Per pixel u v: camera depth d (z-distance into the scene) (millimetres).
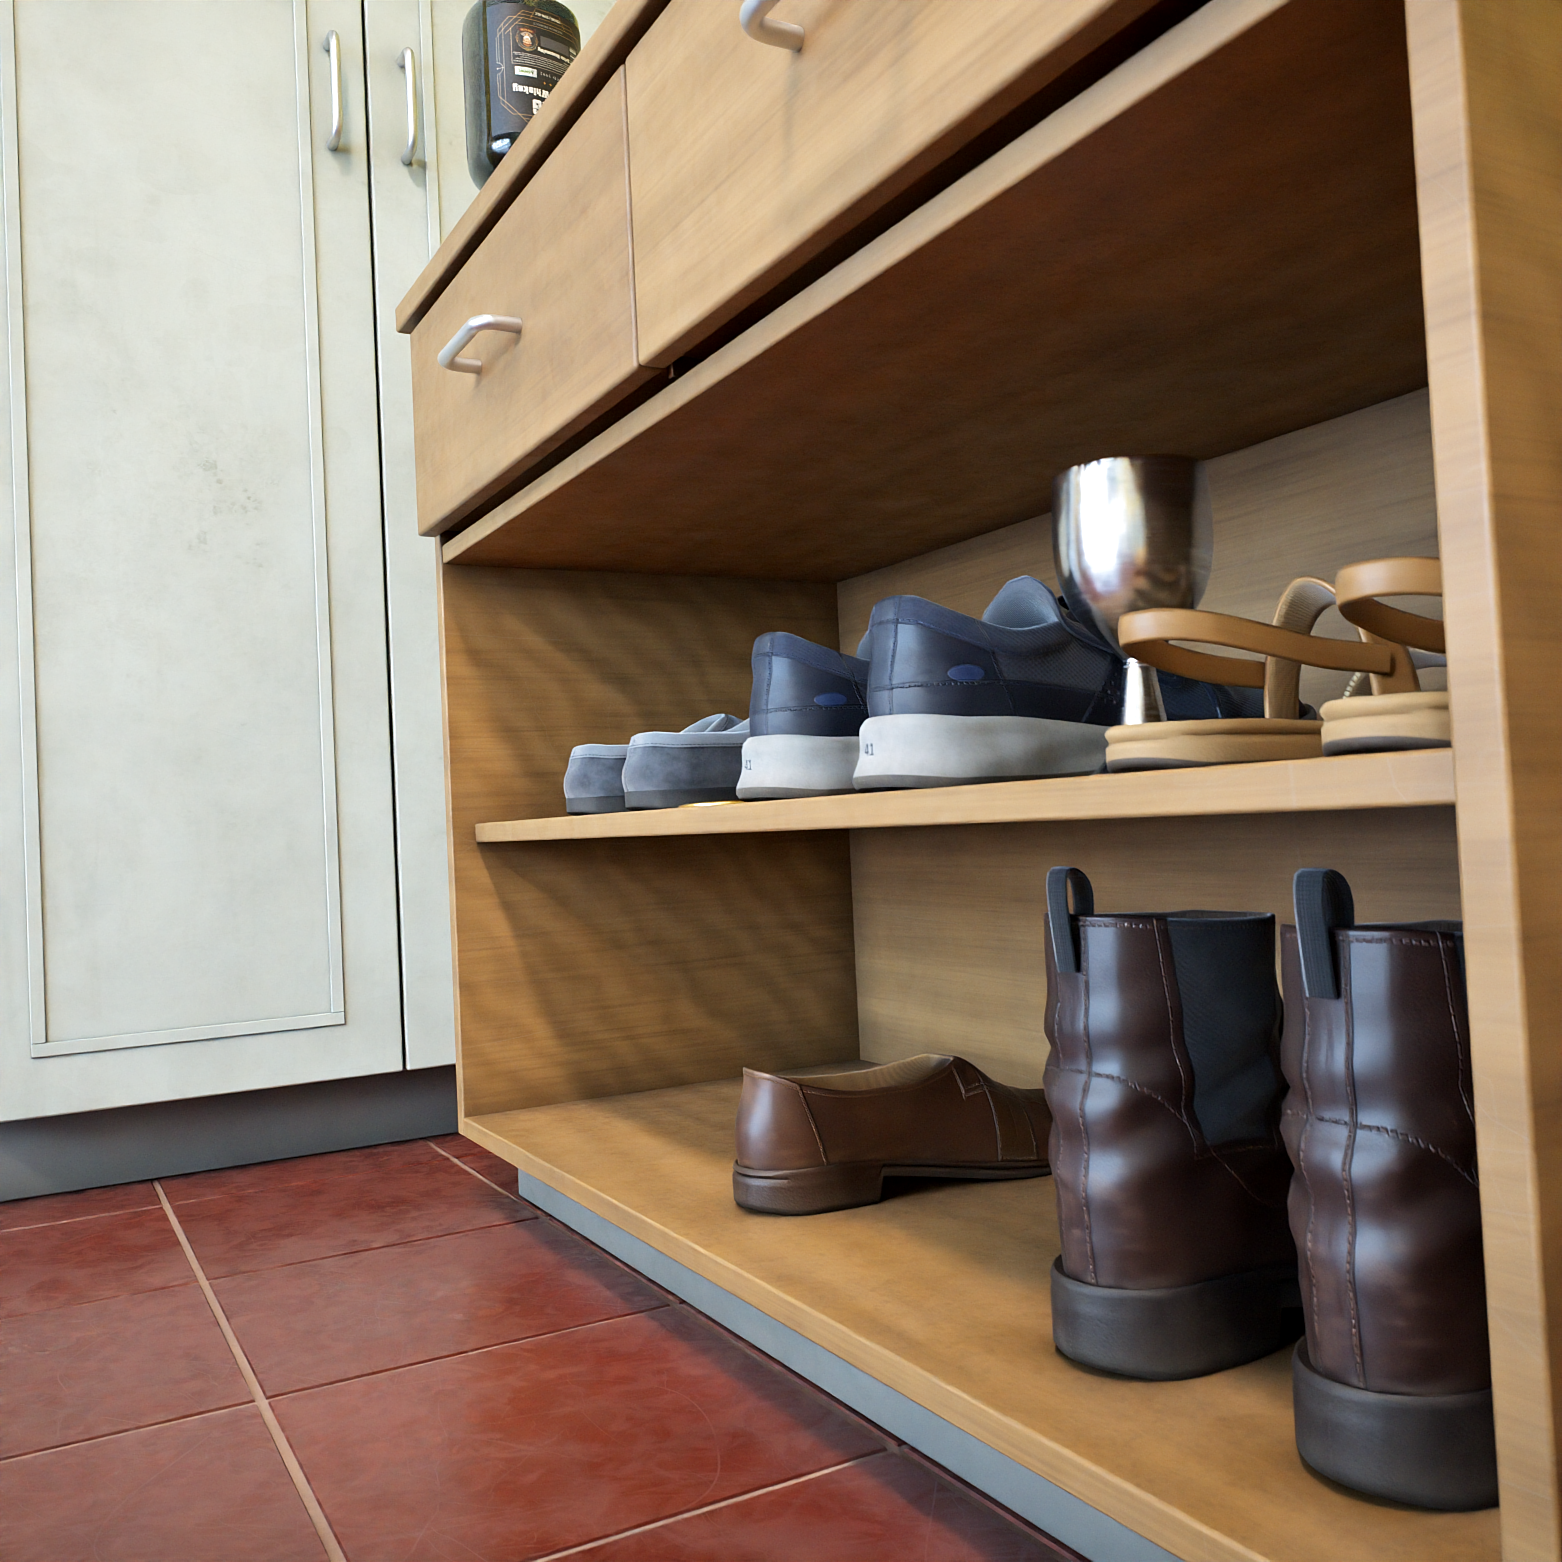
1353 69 448
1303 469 883
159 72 1313
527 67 1115
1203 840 965
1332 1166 467
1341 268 617
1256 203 545
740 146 657
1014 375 746
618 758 1090
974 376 744
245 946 1311
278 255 1358
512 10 1113
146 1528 641
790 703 804
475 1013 1177
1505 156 365
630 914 1250
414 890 1391
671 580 1286
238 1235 1120
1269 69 446
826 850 1353
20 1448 735
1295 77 452
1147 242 578
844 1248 760
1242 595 929
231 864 1309
